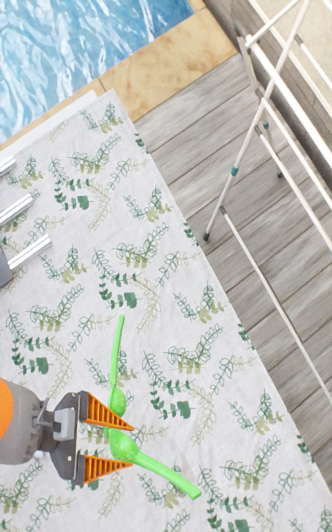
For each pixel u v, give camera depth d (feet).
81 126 5.387
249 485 4.433
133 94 8.855
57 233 5.083
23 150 5.337
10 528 4.391
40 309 4.890
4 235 5.096
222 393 4.643
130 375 4.708
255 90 6.227
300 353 7.630
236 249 8.074
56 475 4.499
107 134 5.352
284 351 7.645
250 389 4.644
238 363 4.707
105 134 5.353
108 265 4.983
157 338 4.788
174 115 8.723
